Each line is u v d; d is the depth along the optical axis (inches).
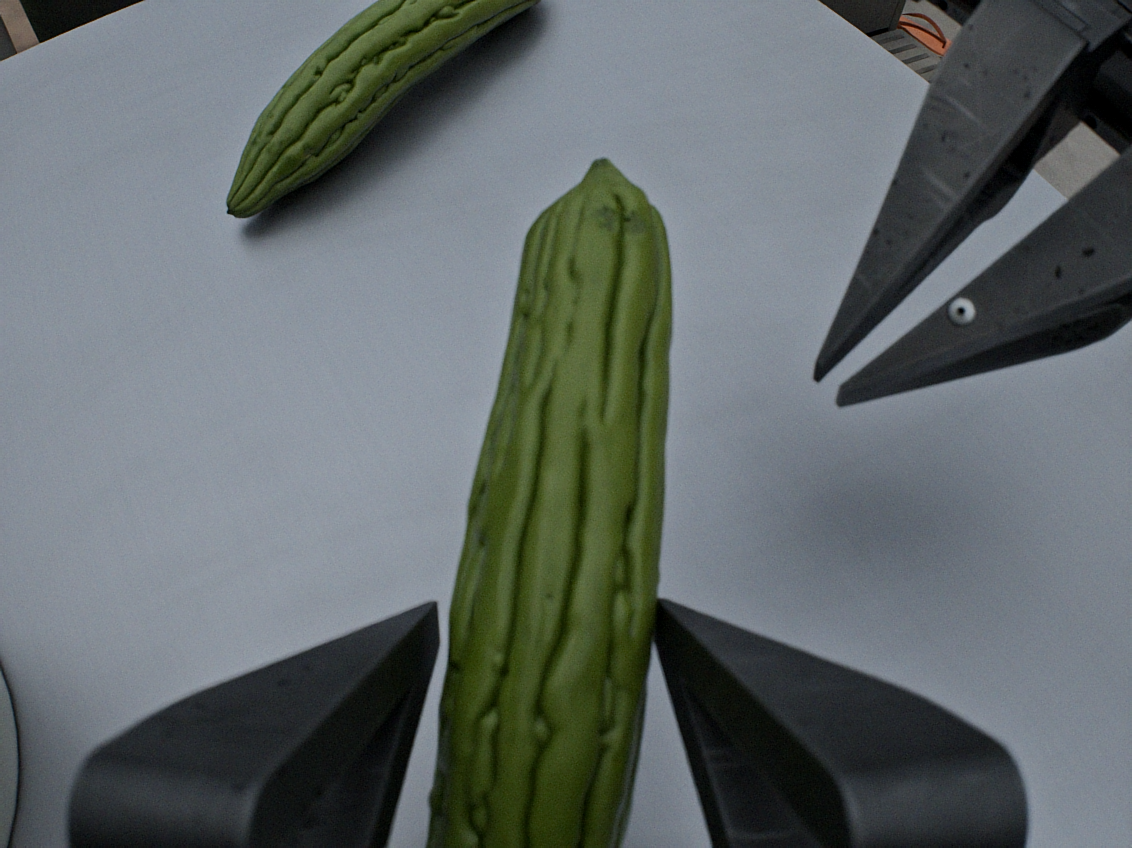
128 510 7.90
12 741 6.42
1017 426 9.00
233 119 11.16
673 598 7.75
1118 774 6.90
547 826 4.52
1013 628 7.70
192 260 9.69
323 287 9.53
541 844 4.51
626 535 5.18
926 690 7.35
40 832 6.16
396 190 10.44
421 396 8.80
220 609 7.43
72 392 8.60
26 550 7.57
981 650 7.58
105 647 7.13
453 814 4.66
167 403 8.59
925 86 12.49
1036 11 4.58
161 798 2.52
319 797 3.19
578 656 4.74
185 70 11.83
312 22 12.56
